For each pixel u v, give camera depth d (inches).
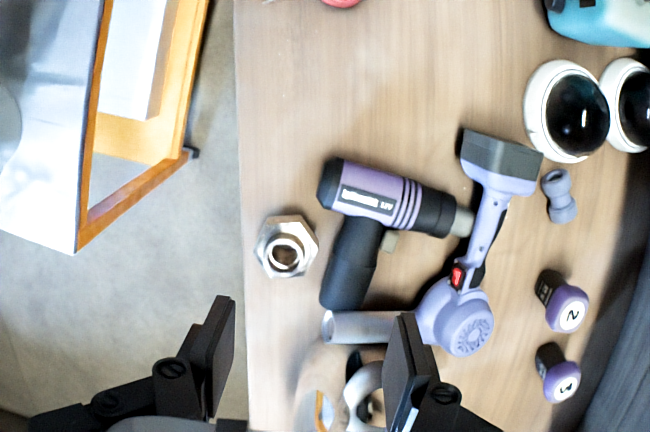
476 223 16.40
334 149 18.84
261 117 19.01
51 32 23.75
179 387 4.61
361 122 18.26
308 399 17.67
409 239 19.39
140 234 61.68
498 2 15.32
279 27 17.67
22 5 23.51
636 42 9.75
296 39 17.70
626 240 16.83
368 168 17.59
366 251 17.86
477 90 16.77
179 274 62.46
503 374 20.59
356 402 15.68
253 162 19.68
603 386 19.11
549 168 16.97
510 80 16.28
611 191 16.40
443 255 19.29
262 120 19.04
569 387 16.39
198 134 55.75
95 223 30.72
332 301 18.75
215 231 59.36
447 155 17.91
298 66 18.04
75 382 74.62
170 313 64.89
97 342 69.90
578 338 19.04
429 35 16.53
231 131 54.86
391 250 18.29
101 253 64.00
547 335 19.39
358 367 17.75
